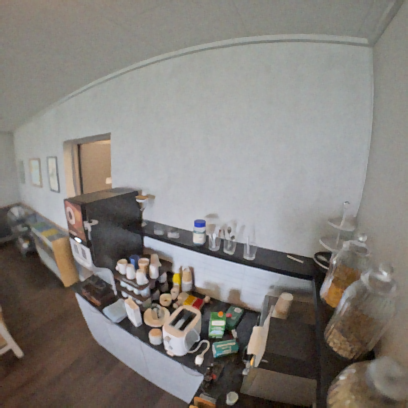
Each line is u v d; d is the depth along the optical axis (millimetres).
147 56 1057
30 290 2081
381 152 604
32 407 756
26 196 3210
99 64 1080
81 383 1130
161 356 952
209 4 564
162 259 1514
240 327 1114
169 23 706
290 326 654
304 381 519
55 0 392
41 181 2484
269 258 998
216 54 932
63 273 2287
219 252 1052
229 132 1040
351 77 665
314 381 502
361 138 732
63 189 2122
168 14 632
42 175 2433
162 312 1202
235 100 972
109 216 1182
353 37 564
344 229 723
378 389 181
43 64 874
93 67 1110
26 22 445
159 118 1219
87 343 1568
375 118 646
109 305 1207
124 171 1492
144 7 566
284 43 756
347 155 789
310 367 494
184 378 930
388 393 164
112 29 698
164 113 1192
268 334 625
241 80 923
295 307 916
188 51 966
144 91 1216
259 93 904
